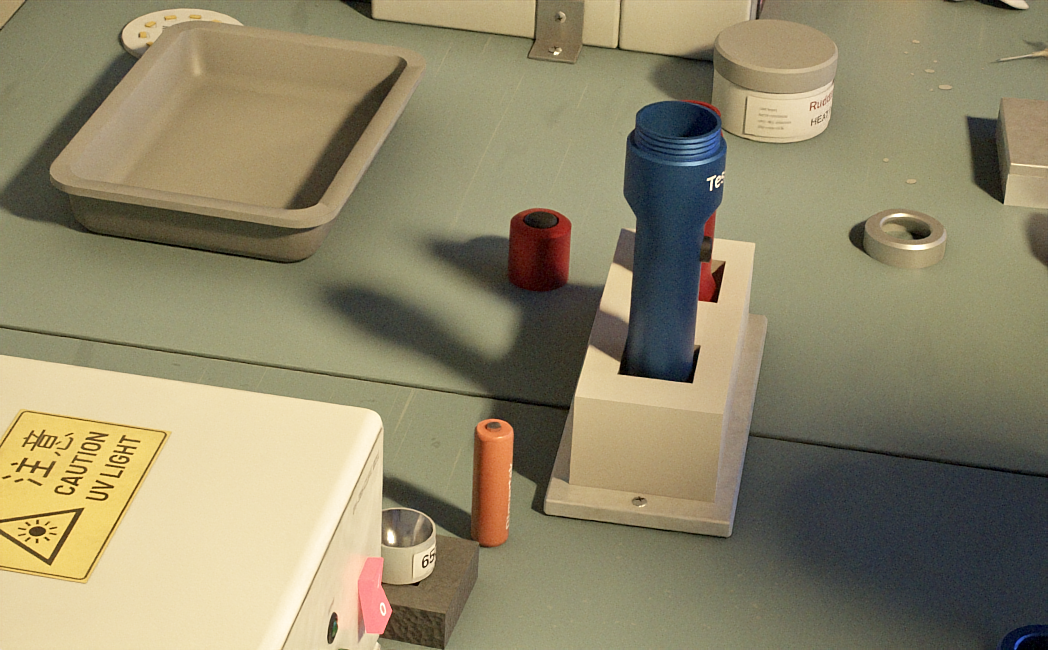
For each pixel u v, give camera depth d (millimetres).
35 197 1264
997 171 1328
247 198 1263
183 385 805
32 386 800
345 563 771
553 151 1325
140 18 1427
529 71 1399
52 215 1250
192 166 1287
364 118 1337
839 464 1103
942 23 1473
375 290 1205
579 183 1298
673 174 1011
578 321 1190
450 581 997
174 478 763
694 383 1059
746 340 1166
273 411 795
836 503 1079
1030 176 1290
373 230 1250
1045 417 1140
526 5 1421
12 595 714
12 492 753
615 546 1048
